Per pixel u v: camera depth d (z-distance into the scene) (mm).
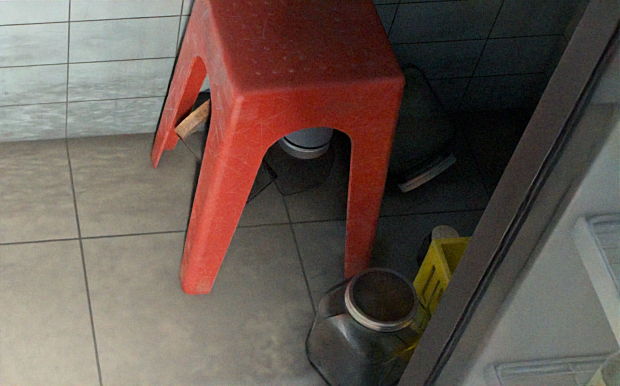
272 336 2066
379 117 1834
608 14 1027
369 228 2041
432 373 1501
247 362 2034
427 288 2003
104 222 2197
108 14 2059
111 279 2124
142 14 2068
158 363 2027
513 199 1233
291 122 1814
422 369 1525
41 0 2016
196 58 2074
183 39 2129
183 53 2020
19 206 2212
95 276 2127
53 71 2158
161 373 2016
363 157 1899
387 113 1830
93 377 2008
